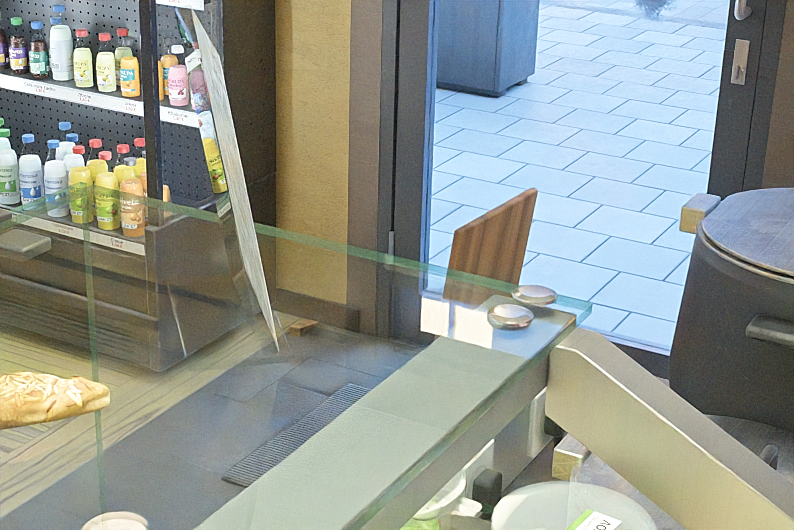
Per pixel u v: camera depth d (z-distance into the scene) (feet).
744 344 4.875
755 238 4.994
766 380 4.846
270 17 13.072
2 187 13.509
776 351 4.801
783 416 4.845
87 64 13.429
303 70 13.199
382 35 12.651
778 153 11.187
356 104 13.028
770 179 11.290
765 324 4.720
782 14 10.815
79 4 13.781
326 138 13.323
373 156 13.124
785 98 11.014
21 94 14.574
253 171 13.374
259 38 12.986
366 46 12.768
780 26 10.853
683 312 5.218
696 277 5.096
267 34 13.088
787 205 5.331
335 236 13.651
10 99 14.677
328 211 13.594
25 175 13.300
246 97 13.003
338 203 13.503
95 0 13.663
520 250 6.085
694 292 5.106
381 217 13.311
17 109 14.674
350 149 13.228
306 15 12.981
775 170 11.245
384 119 12.933
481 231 5.657
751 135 11.252
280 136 13.586
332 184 13.465
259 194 13.553
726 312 4.919
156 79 11.764
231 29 12.563
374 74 12.824
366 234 13.459
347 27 12.802
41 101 14.465
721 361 4.966
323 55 13.032
